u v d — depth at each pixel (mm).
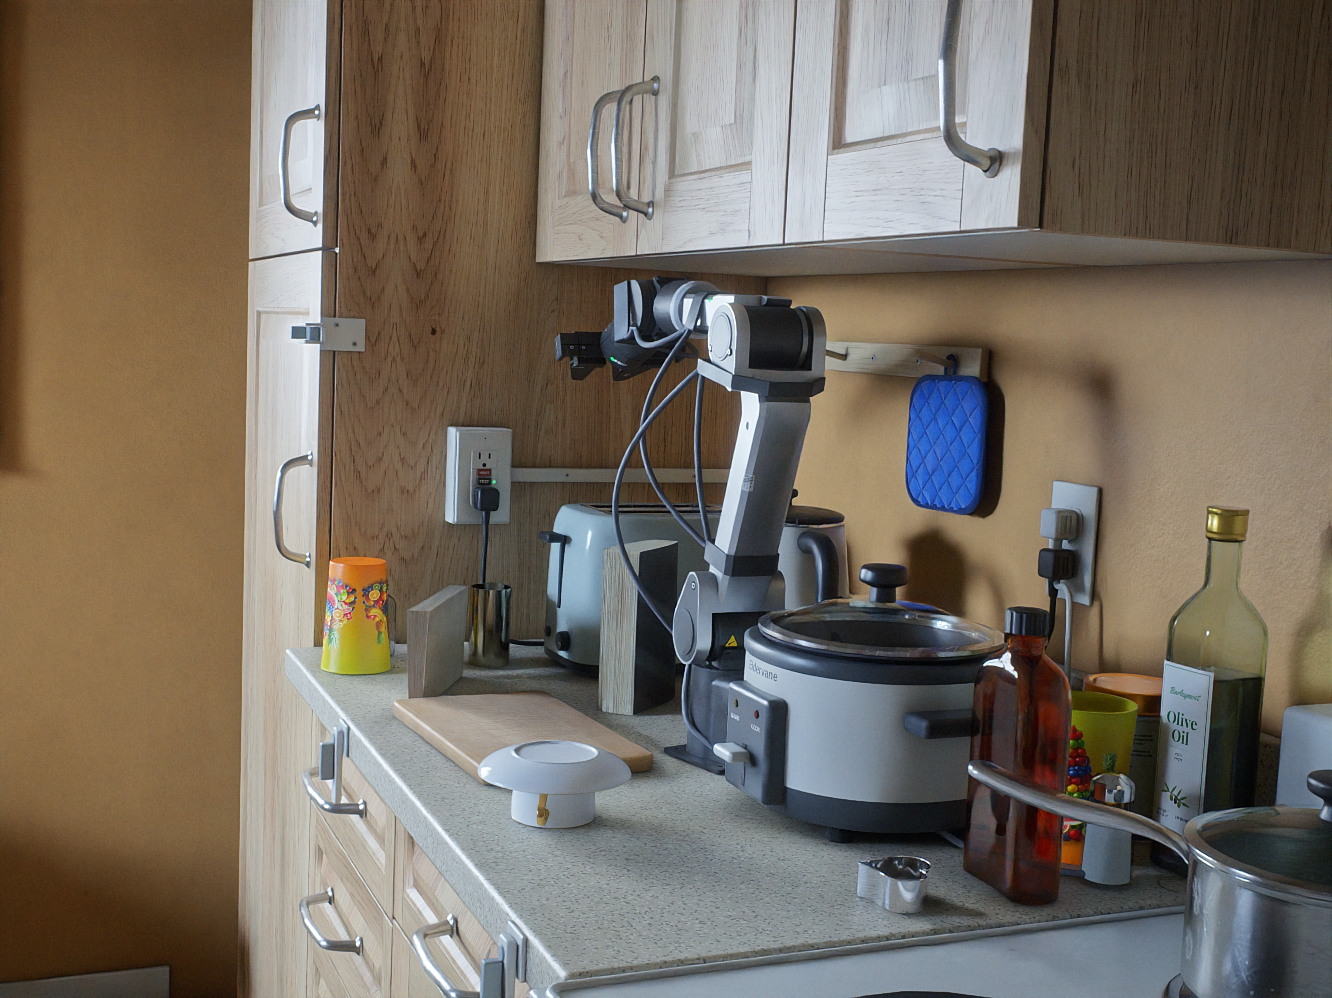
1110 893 1209
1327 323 1260
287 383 2166
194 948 3060
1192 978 983
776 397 1420
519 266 2033
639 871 1212
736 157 1504
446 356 2010
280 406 2219
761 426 1420
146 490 2928
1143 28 1098
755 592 1505
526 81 2009
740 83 1485
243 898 2543
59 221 2819
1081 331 1545
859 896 1179
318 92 1951
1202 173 1131
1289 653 1298
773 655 1321
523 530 2076
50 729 2912
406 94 1953
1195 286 1398
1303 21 1150
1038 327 1608
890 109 1241
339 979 1841
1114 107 1096
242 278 2950
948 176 1157
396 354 1986
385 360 1981
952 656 1306
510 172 2014
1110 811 1077
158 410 2920
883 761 1277
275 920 2263
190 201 2899
